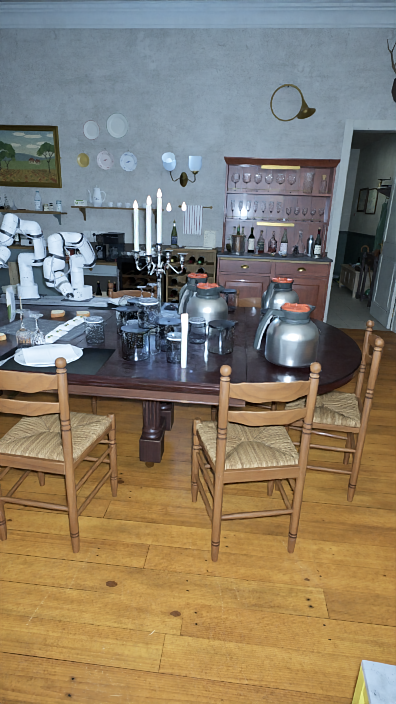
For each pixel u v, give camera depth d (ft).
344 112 14.392
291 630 4.606
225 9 13.488
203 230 16.170
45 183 16.135
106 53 14.539
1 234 7.740
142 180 15.795
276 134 14.827
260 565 5.442
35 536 5.784
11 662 4.182
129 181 15.855
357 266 23.730
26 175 16.142
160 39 14.238
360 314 19.651
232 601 4.924
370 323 6.788
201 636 4.506
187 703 3.889
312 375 4.779
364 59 13.836
